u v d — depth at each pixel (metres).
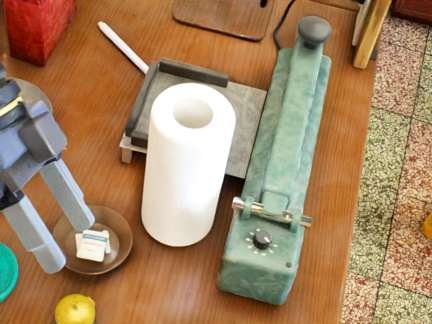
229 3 1.404
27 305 1.024
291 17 1.413
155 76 1.229
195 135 0.936
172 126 0.941
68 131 1.201
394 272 2.179
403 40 2.748
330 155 1.234
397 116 2.529
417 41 2.753
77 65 1.283
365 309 2.099
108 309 1.034
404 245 2.236
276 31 1.379
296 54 1.200
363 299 2.116
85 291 1.045
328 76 1.260
